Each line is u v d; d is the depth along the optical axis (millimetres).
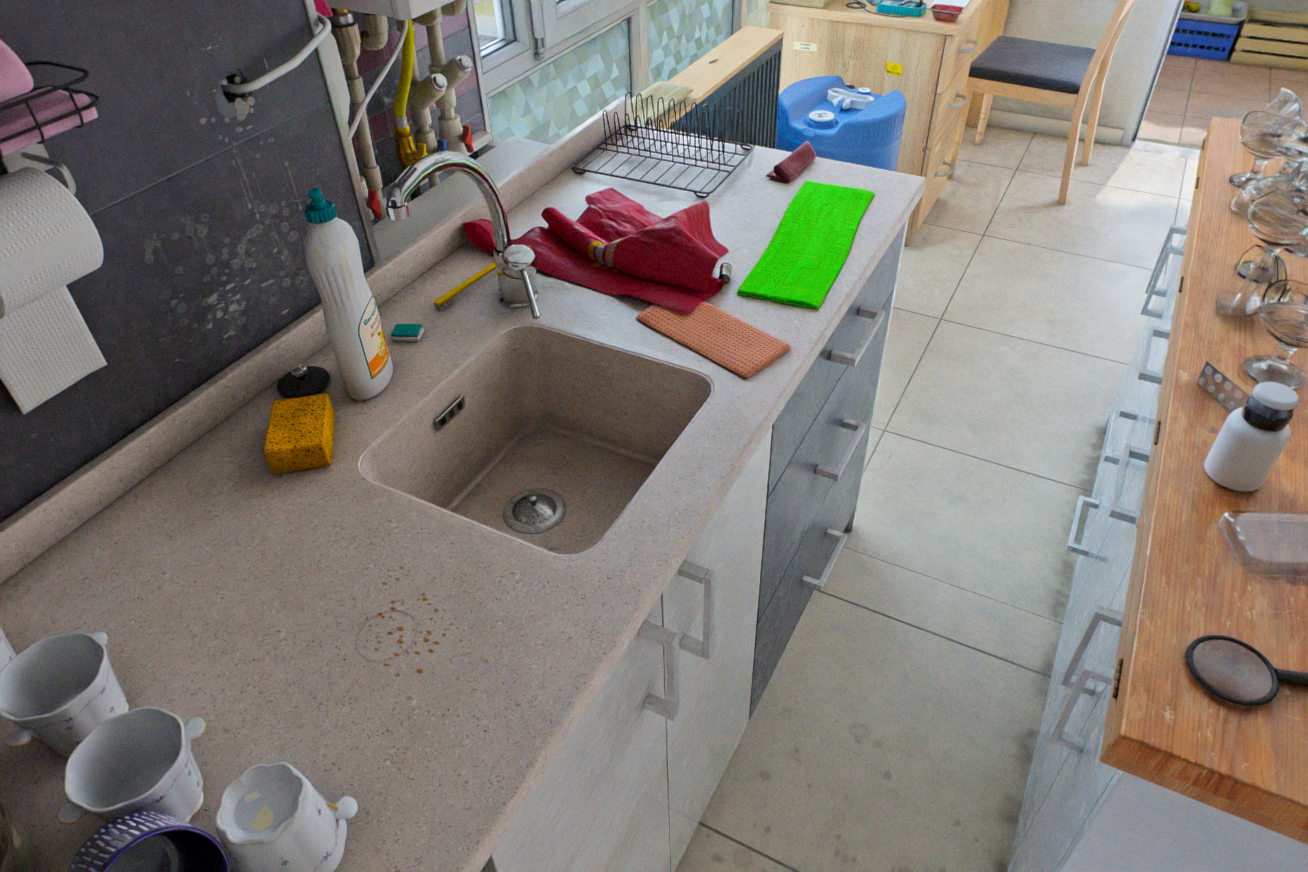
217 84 971
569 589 877
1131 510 1391
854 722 1752
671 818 1322
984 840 1572
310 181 1123
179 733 703
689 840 1487
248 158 1033
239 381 1091
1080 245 3129
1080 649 1158
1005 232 3212
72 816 652
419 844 690
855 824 1599
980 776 1662
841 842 1575
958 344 2700
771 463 1234
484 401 1219
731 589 1240
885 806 1623
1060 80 3134
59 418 922
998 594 1981
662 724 1125
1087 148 3564
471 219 1404
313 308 1184
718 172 1556
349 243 1007
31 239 746
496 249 1272
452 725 767
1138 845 933
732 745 1580
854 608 1961
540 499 1199
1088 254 3082
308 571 903
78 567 914
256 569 906
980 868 1536
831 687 1813
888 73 2825
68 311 891
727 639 1307
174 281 994
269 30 1008
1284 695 837
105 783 698
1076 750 1139
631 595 869
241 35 979
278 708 784
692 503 962
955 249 3129
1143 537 1024
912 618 1937
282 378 1137
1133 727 816
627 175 1559
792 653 1877
